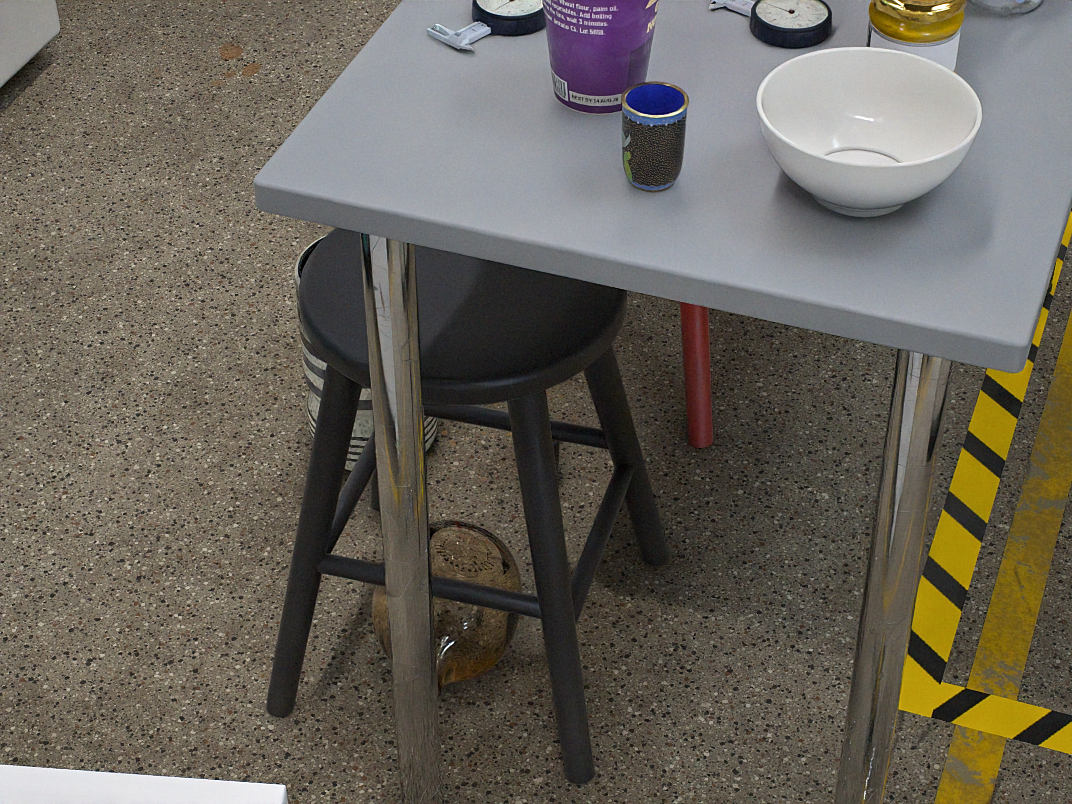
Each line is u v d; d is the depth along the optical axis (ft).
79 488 7.513
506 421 6.847
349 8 10.164
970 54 5.131
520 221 4.589
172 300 8.368
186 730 6.638
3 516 7.401
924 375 4.596
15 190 8.970
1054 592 7.099
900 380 4.646
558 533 6.041
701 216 4.602
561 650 6.219
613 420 6.638
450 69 5.081
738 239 4.535
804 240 4.532
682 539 7.304
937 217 4.598
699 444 7.654
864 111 4.761
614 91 4.879
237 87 9.607
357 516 7.397
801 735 6.616
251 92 9.574
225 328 8.228
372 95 4.991
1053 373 8.001
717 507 7.429
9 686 6.782
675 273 4.451
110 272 8.514
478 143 4.829
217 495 7.483
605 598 7.083
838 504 7.439
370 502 7.453
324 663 6.858
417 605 5.714
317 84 9.626
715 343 8.147
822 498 7.464
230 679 6.804
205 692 6.761
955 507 7.416
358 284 6.006
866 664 5.226
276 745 6.589
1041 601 7.067
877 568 5.016
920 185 4.428
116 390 7.936
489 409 6.877
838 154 4.743
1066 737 6.597
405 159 4.779
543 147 4.816
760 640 6.932
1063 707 6.702
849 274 4.437
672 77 5.050
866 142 4.750
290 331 8.212
